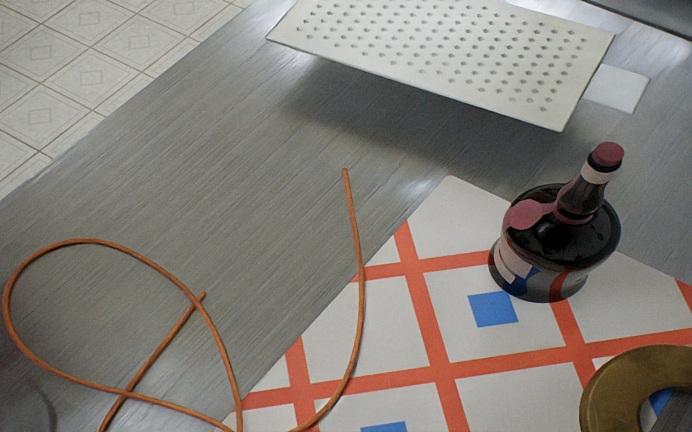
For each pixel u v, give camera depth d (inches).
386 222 20.21
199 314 18.77
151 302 18.96
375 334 18.40
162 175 21.09
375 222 20.21
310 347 18.22
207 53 23.64
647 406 17.38
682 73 23.05
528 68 20.58
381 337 18.35
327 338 18.35
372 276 19.26
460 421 17.22
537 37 21.22
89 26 69.24
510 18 21.64
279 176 21.05
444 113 22.25
